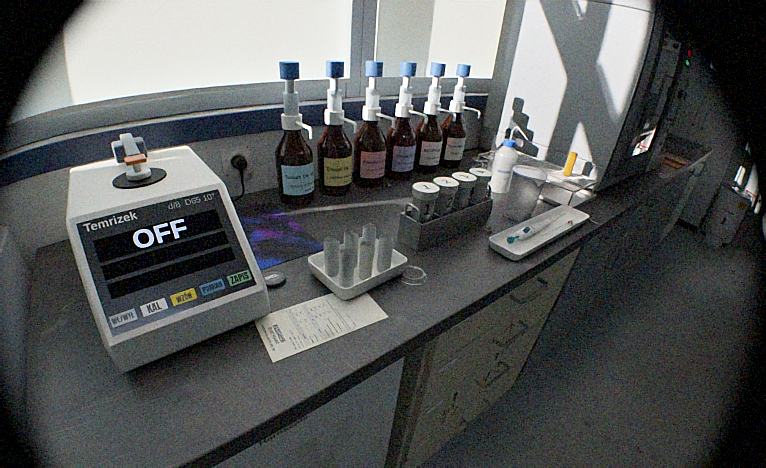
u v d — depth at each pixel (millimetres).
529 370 1519
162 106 788
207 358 507
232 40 799
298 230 832
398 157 1091
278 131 960
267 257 730
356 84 1087
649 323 1974
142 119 776
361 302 632
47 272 640
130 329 439
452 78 1305
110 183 534
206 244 516
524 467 1255
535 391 1549
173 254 490
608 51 962
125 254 459
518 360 1265
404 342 561
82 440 379
